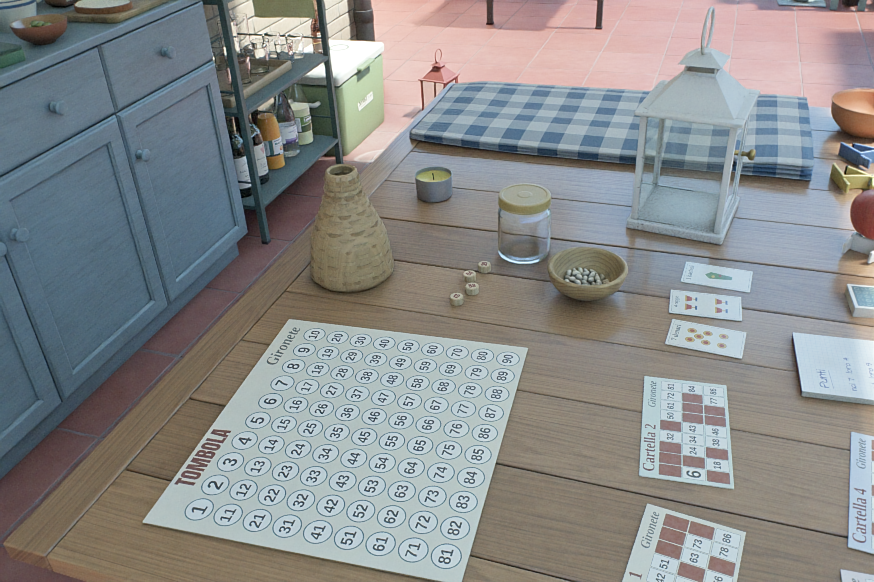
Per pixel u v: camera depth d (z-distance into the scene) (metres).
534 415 0.836
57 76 1.768
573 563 0.680
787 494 0.731
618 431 0.810
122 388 2.098
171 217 2.233
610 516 0.720
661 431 0.805
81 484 0.784
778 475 0.750
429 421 0.831
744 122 1.018
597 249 1.035
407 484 0.759
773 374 0.873
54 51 1.747
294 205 2.951
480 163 1.376
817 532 0.695
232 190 2.484
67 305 1.906
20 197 1.731
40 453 1.906
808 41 4.317
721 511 0.722
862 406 0.824
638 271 1.061
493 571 0.677
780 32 4.481
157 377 2.132
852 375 0.853
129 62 1.976
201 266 2.384
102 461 0.809
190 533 0.727
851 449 0.772
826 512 0.711
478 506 0.733
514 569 0.677
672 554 0.680
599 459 0.779
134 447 0.824
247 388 0.891
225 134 2.406
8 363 1.763
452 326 0.977
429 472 0.771
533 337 0.950
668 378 0.876
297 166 2.900
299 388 0.886
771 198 1.217
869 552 0.673
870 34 4.370
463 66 4.243
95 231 1.960
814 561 0.670
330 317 1.006
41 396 1.858
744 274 1.040
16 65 1.670
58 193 1.831
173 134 2.191
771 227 1.142
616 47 4.391
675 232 1.127
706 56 1.040
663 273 1.054
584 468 0.770
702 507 0.726
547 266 1.007
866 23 4.547
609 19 4.879
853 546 0.678
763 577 0.659
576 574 0.670
